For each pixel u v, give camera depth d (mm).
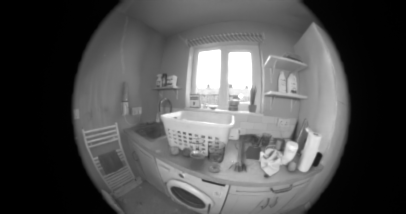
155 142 606
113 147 502
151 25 704
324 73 213
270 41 683
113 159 416
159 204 514
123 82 629
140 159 676
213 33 885
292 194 224
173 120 512
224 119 778
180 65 1061
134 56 700
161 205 510
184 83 1058
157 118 1159
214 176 349
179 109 1102
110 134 494
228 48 979
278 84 658
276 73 720
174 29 944
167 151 520
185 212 507
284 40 610
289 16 315
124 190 389
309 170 190
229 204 376
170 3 418
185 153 474
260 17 584
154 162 553
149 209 363
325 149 171
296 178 204
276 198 266
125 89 642
